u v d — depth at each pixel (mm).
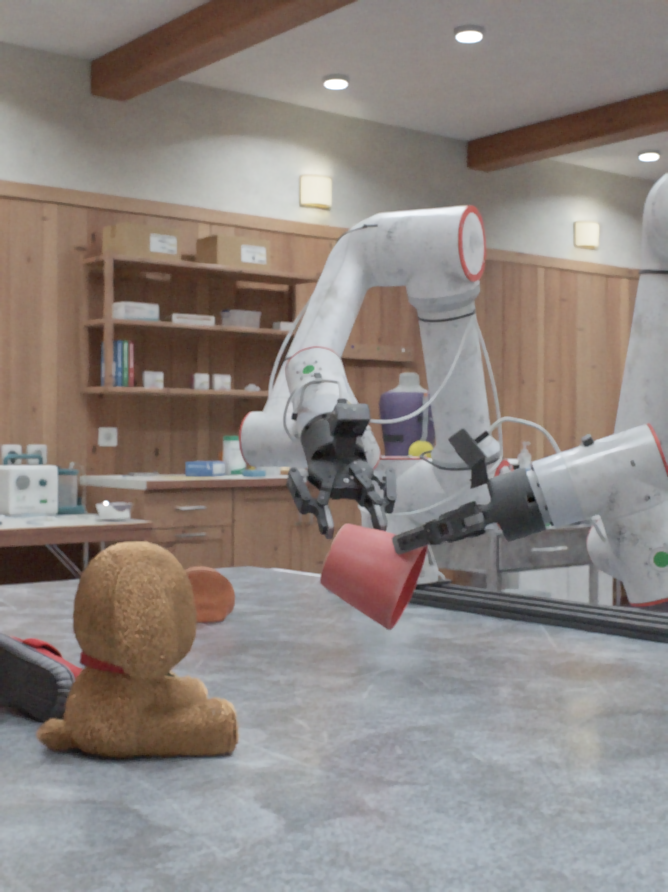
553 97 6192
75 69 5567
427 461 2048
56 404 5519
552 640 1654
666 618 1752
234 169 6109
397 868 778
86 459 5616
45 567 5491
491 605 1877
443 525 1366
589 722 1179
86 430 5614
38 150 5457
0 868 776
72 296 5565
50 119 5492
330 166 6487
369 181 6655
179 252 5633
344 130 6545
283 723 1170
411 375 6244
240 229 6133
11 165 5379
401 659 1509
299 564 5621
